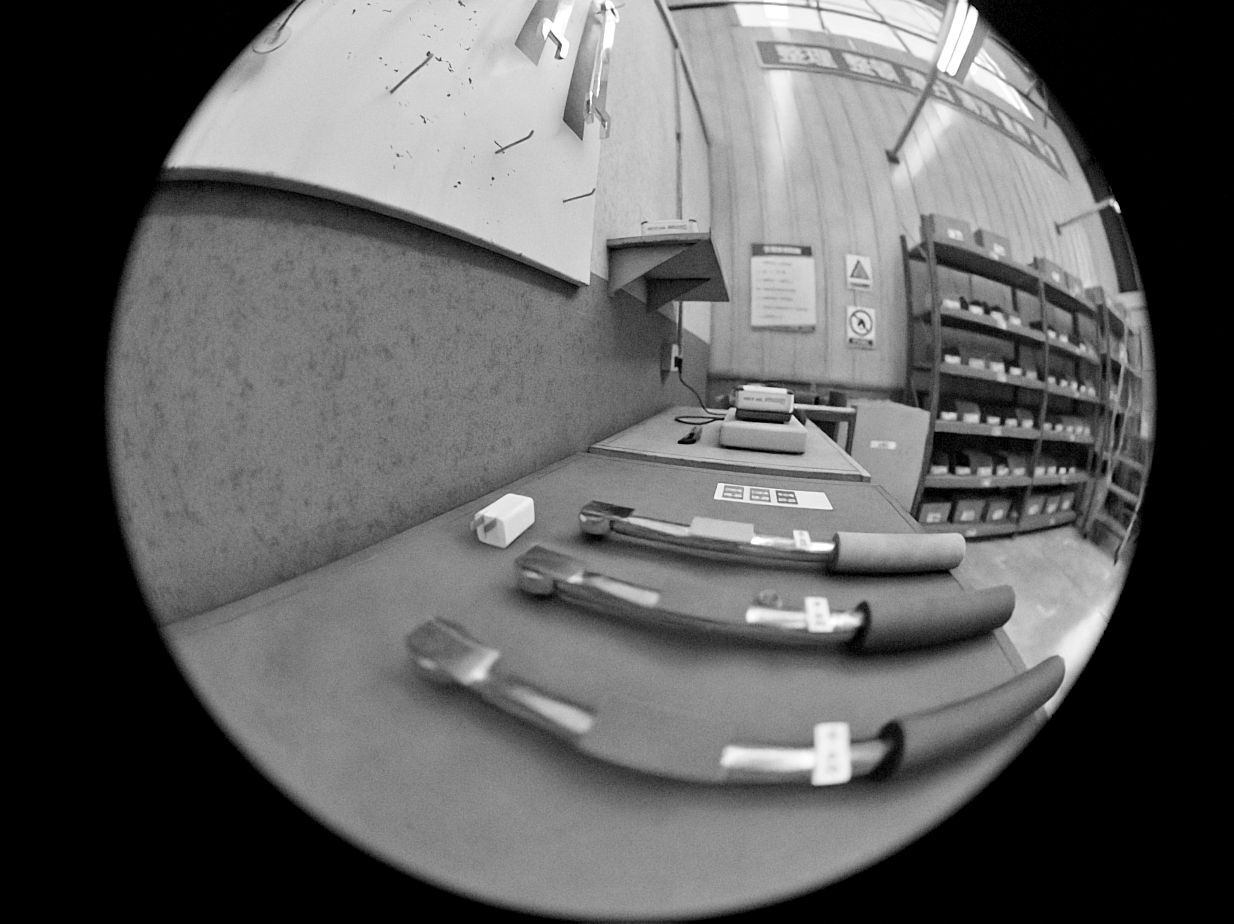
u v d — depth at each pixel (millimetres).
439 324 278
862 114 1535
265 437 124
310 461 161
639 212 761
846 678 104
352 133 119
